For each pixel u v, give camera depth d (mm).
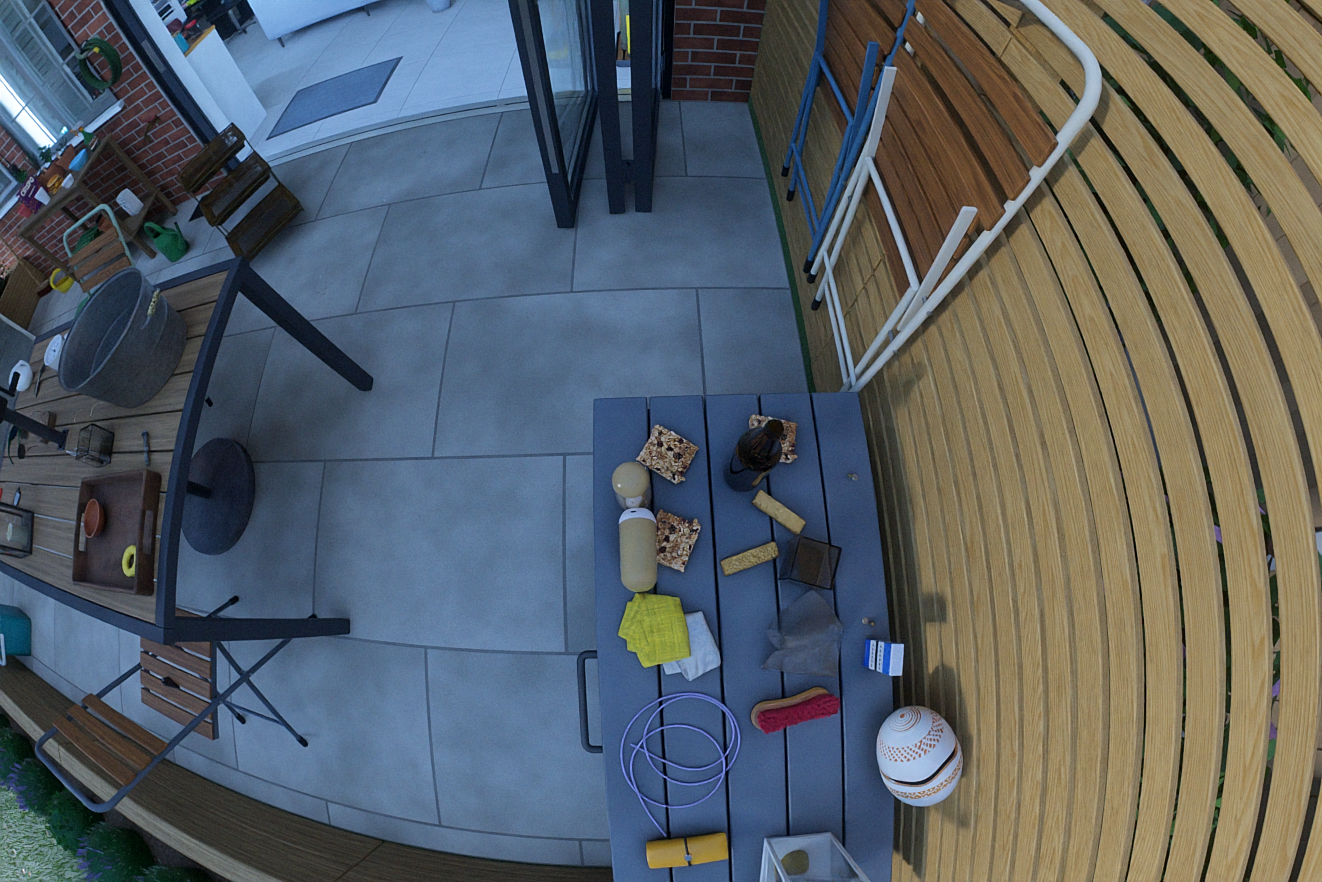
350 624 1247
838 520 870
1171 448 328
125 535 581
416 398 1495
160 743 530
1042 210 486
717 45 1737
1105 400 424
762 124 1859
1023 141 410
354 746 1118
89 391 529
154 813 607
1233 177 203
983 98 542
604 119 1325
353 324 1580
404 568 1319
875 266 1018
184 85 1248
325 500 1366
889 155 783
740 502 875
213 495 1271
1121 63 283
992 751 572
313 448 1420
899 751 631
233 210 1475
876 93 756
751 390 1552
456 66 2163
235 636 752
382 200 1789
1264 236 187
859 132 860
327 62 2297
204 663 765
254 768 1029
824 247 1168
